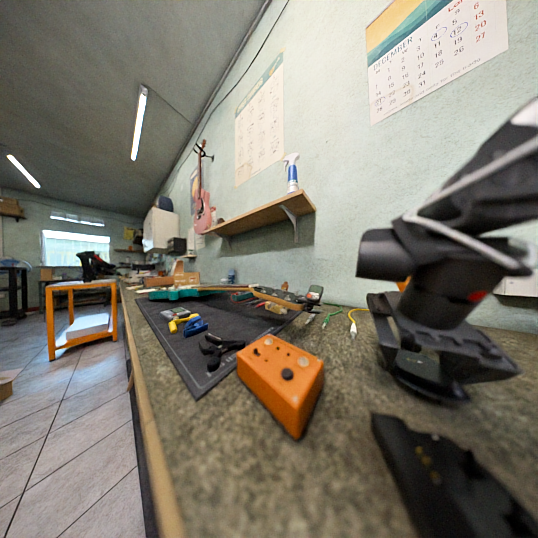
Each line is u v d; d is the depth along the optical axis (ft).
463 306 0.390
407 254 0.417
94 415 2.424
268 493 0.294
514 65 0.967
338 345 0.866
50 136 4.977
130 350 0.856
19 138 5.012
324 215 1.917
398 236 0.453
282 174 2.375
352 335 0.939
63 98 3.874
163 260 8.206
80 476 1.690
